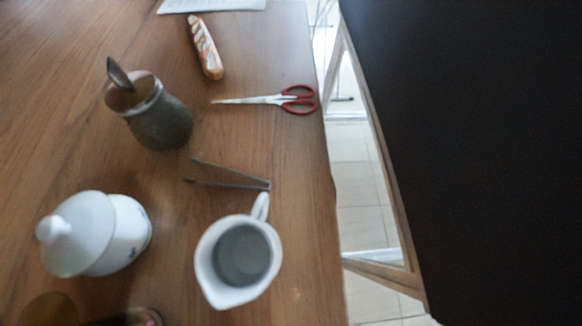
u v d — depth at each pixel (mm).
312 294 213
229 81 352
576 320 106
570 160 114
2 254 185
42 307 179
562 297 115
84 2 287
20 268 202
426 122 258
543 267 128
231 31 423
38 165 231
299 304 208
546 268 126
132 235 184
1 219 188
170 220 241
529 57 134
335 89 1537
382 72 367
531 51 132
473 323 184
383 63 361
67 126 273
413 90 281
